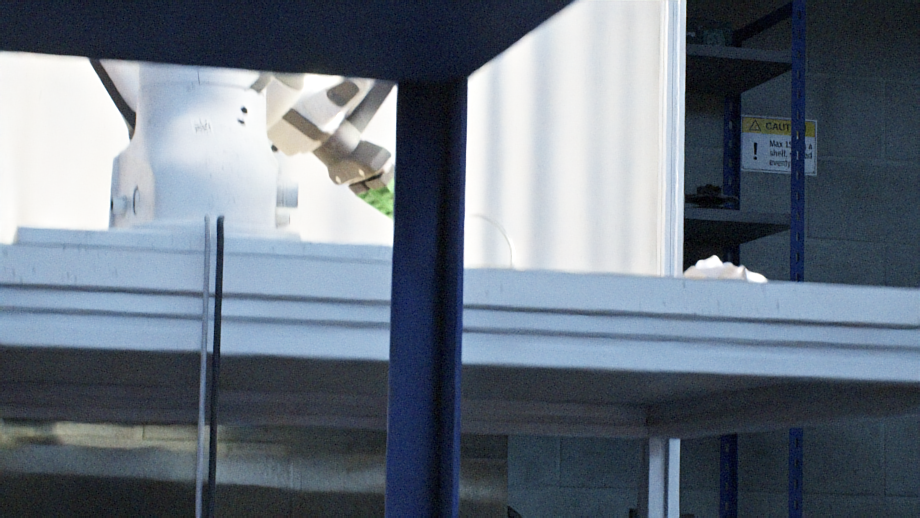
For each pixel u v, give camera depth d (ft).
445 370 3.915
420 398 3.928
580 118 10.658
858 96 19.975
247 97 6.321
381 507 10.582
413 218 3.957
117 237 5.826
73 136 10.114
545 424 10.233
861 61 20.016
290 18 3.497
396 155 3.961
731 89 19.355
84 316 5.813
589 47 10.703
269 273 5.870
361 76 3.934
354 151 7.460
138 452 10.313
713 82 19.074
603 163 10.673
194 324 5.878
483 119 10.517
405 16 3.465
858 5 20.066
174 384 9.682
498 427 10.180
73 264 5.753
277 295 5.871
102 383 9.728
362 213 10.389
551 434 10.240
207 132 6.152
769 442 19.429
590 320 6.097
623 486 19.044
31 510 10.161
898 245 19.939
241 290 5.848
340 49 3.715
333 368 8.483
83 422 10.263
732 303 6.163
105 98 10.138
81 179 10.110
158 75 6.298
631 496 19.053
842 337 6.264
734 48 18.114
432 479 3.919
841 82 19.946
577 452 18.968
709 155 19.549
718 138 19.587
